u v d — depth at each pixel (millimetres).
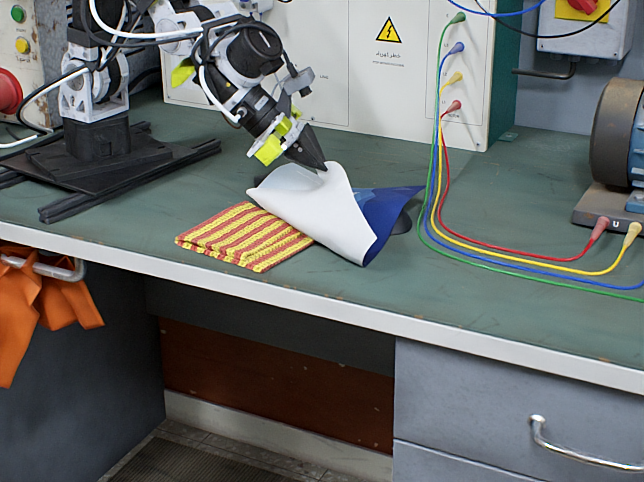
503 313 1110
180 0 1292
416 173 1493
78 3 1360
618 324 1087
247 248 1239
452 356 1131
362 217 1185
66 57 1414
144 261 1261
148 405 2303
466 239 1280
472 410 1147
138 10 1286
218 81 1272
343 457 2174
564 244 1269
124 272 2125
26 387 1910
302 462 2230
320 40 1628
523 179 1468
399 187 1380
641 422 1054
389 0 1548
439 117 1467
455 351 1127
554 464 1124
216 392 2286
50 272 1426
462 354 1124
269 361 2178
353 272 1203
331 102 1662
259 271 1201
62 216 1349
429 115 1591
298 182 1396
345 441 2165
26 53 1620
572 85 1625
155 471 2196
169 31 1267
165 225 1331
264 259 1224
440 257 1238
